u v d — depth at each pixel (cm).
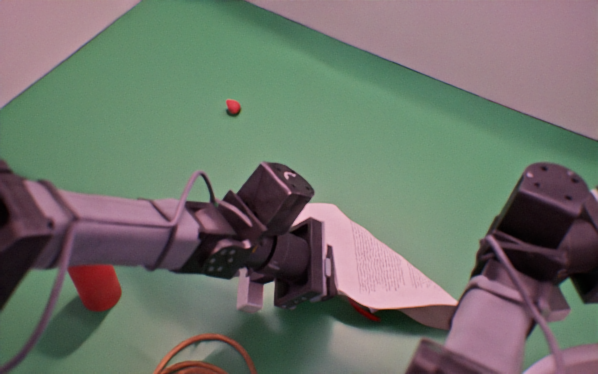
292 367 84.7
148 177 102.9
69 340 85.7
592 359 74.1
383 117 113.8
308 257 76.0
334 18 123.1
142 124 109.9
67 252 48.2
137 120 110.4
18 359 47.2
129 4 127.6
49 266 50.9
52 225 48.2
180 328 87.3
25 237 44.9
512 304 54.4
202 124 110.6
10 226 45.0
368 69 121.3
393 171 106.2
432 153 109.1
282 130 110.7
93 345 85.4
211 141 108.3
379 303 86.3
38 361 83.9
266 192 68.7
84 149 105.8
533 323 54.2
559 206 58.6
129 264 59.1
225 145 107.9
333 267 76.9
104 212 54.1
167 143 107.5
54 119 109.5
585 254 66.3
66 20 114.7
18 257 45.8
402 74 120.9
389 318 89.7
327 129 111.4
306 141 109.4
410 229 99.2
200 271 66.3
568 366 73.8
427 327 89.2
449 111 115.4
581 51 102.7
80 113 110.6
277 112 113.3
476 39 110.4
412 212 101.2
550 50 105.1
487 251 63.2
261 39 125.1
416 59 119.7
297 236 81.8
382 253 92.3
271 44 124.3
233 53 122.2
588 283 70.5
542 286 60.7
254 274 80.5
